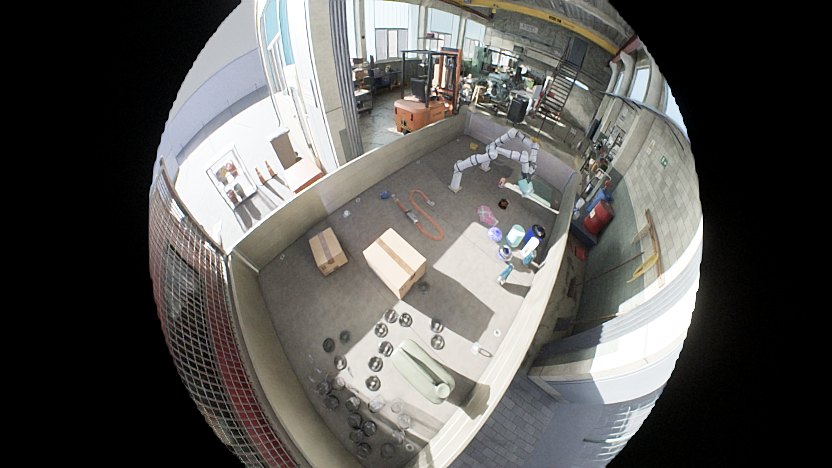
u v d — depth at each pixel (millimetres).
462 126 2833
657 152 1181
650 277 950
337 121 2024
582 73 7203
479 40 10328
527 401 1543
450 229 1755
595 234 2734
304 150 4100
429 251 1601
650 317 557
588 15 2420
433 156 2492
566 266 2657
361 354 1088
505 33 8999
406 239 1659
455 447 555
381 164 1985
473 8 7690
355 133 2422
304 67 1542
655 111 767
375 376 1010
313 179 2603
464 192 2082
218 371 367
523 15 7238
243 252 1122
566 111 8369
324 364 1010
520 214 1945
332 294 1312
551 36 7060
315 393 881
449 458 504
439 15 6981
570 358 1235
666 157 912
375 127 5088
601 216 2448
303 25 1042
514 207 2003
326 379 953
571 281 2448
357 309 1268
